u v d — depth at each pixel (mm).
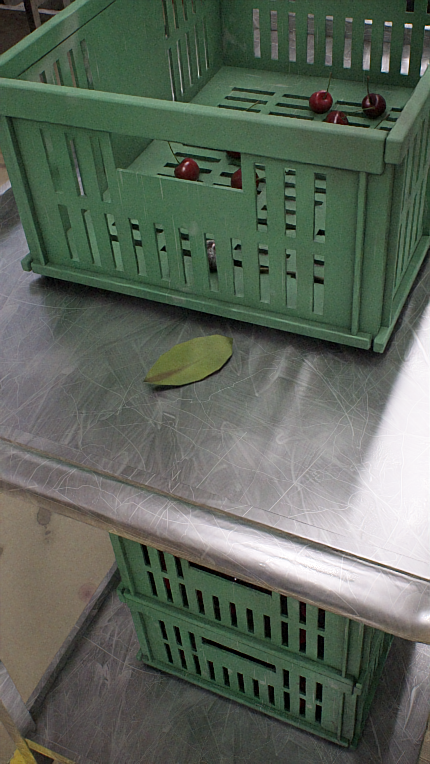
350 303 567
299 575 352
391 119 807
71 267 659
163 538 375
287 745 1009
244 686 1020
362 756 994
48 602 1449
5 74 585
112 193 589
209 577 870
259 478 517
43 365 606
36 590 1468
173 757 1009
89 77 686
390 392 561
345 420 546
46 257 662
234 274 597
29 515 1588
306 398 563
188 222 578
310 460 524
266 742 1014
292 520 468
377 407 552
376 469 515
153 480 496
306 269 563
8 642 1400
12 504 1610
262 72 897
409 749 996
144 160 782
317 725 1005
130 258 626
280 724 1028
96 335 625
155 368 583
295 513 496
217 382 580
